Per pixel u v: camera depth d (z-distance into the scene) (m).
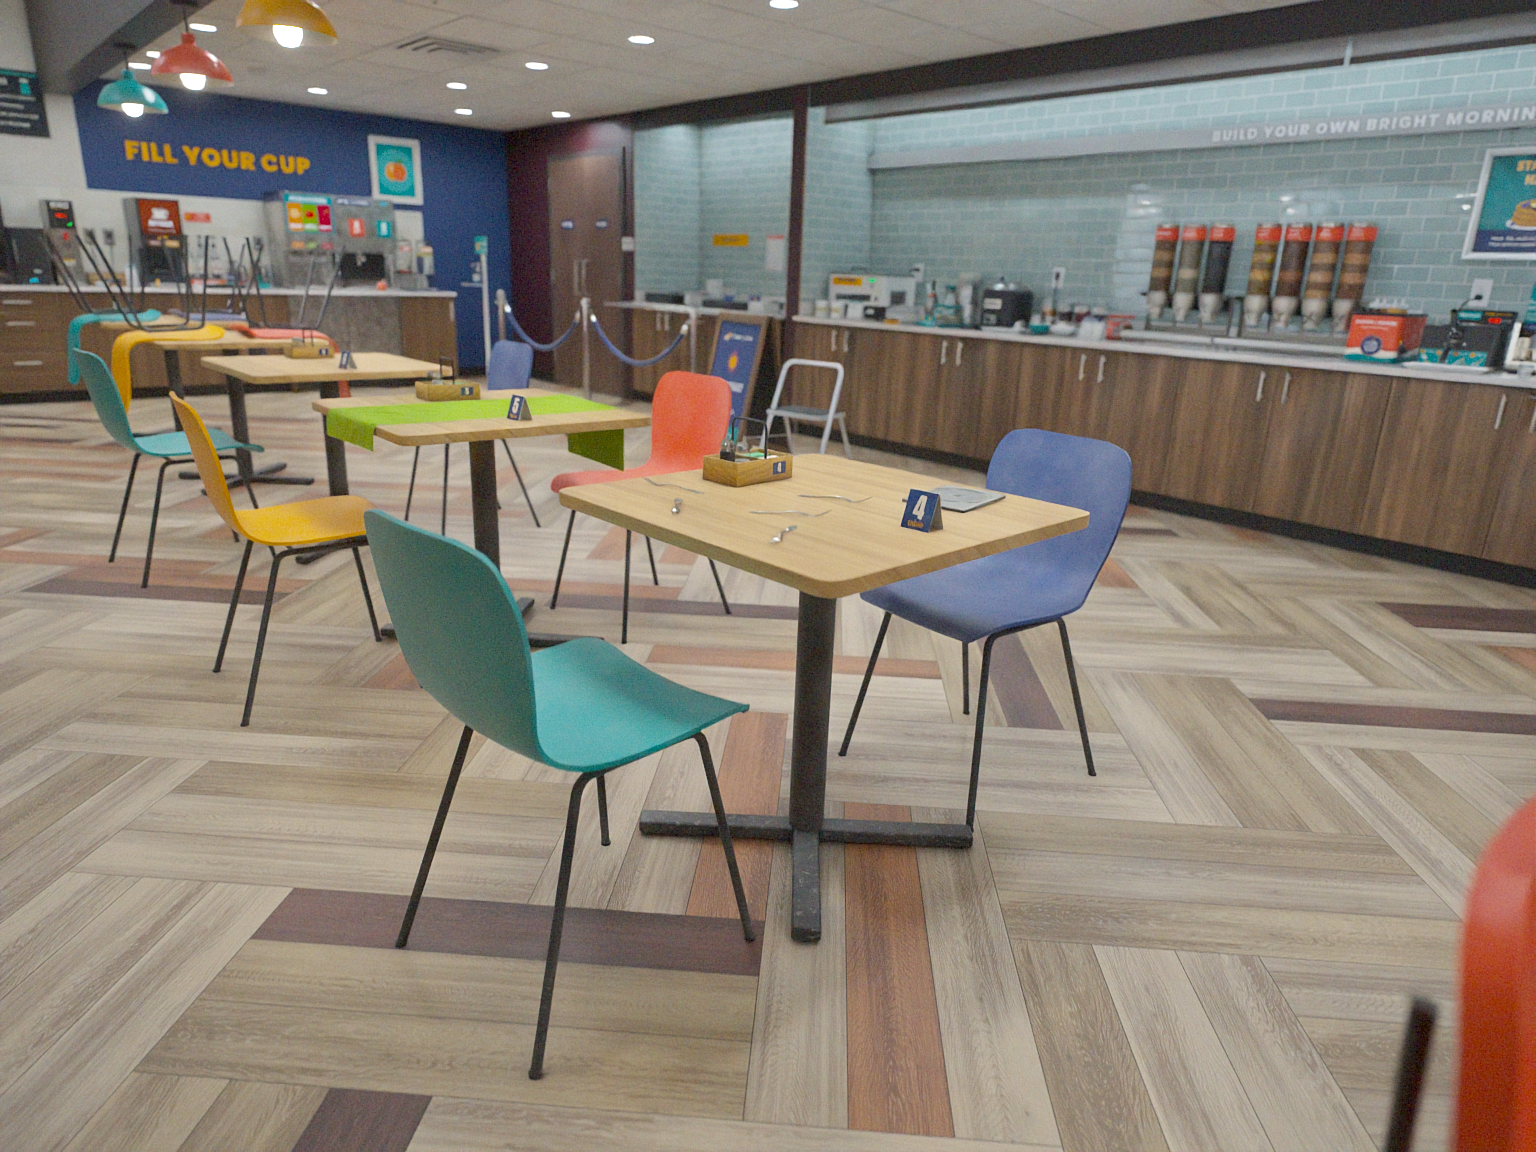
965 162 6.594
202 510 4.587
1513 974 0.449
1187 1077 1.519
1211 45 4.727
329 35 3.556
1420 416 4.310
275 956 1.703
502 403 3.019
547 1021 1.472
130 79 5.573
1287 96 5.145
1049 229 6.308
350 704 2.668
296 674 2.844
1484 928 0.468
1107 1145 1.393
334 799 2.200
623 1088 1.458
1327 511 4.663
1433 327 4.443
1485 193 4.586
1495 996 0.448
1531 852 0.515
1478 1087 0.449
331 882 1.909
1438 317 4.816
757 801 2.260
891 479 2.123
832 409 4.987
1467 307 4.721
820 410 5.155
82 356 3.383
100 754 2.355
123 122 7.799
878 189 7.302
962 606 2.224
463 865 1.979
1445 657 3.333
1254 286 5.143
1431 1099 1.495
